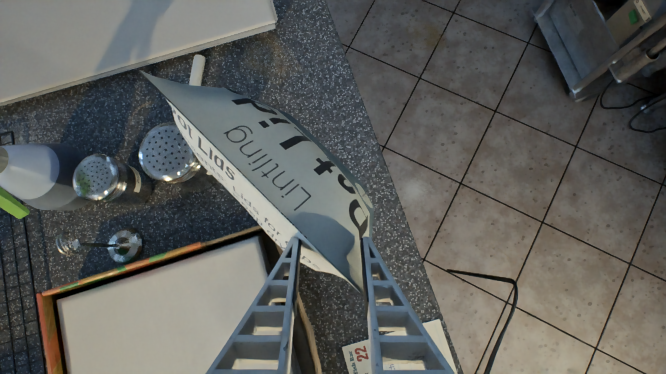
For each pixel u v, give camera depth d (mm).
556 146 1399
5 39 611
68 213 568
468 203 1387
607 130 1395
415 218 1392
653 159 1364
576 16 1257
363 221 227
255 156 208
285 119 261
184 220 552
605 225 1336
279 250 481
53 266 555
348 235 208
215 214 550
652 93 1408
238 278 484
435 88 1475
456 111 1452
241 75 586
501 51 1481
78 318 491
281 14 600
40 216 571
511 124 1426
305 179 214
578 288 1306
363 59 1520
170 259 512
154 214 557
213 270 488
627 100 1409
